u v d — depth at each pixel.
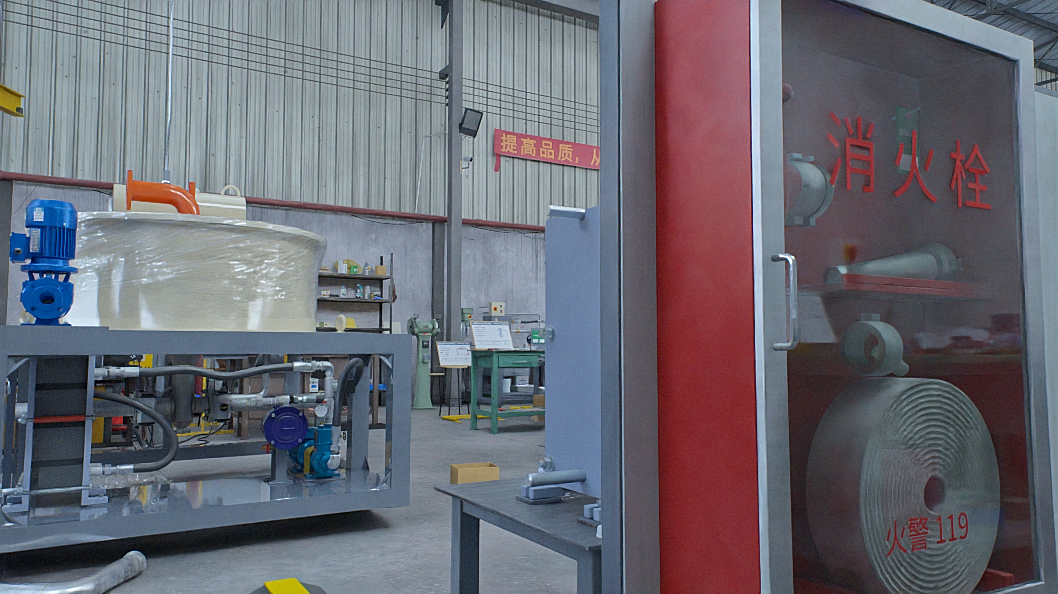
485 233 11.875
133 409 4.085
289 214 10.354
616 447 1.166
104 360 9.156
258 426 7.988
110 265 3.596
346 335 3.344
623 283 1.174
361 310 10.787
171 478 4.821
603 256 1.213
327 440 3.586
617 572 1.153
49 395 3.042
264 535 3.343
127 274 3.593
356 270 10.344
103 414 4.023
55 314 3.087
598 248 1.489
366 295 10.656
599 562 1.265
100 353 2.868
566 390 1.568
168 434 3.425
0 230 8.640
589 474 1.487
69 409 3.070
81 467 3.083
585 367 1.512
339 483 3.539
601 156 1.228
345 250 10.719
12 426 3.205
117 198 4.633
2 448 2.711
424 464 5.357
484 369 11.442
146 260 3.607
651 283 1.203
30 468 2.980
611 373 1.183
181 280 3.643
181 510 2.976
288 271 4.032
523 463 5.406
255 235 3.859
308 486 3.465
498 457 5.701
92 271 3.604
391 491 3.408
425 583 2.655
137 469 3.197
